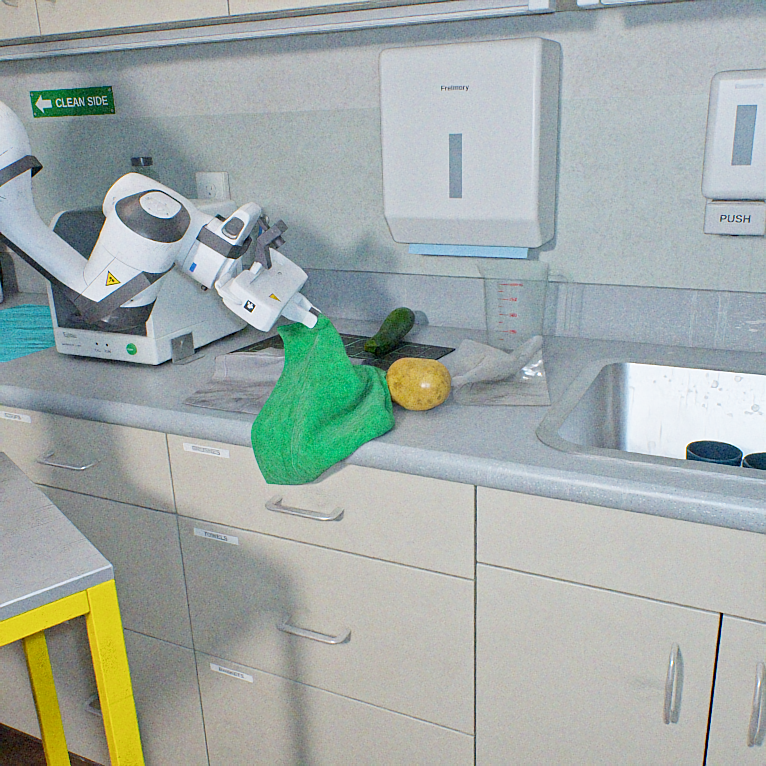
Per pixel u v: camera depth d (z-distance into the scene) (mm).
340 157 1614
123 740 810
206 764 1432
